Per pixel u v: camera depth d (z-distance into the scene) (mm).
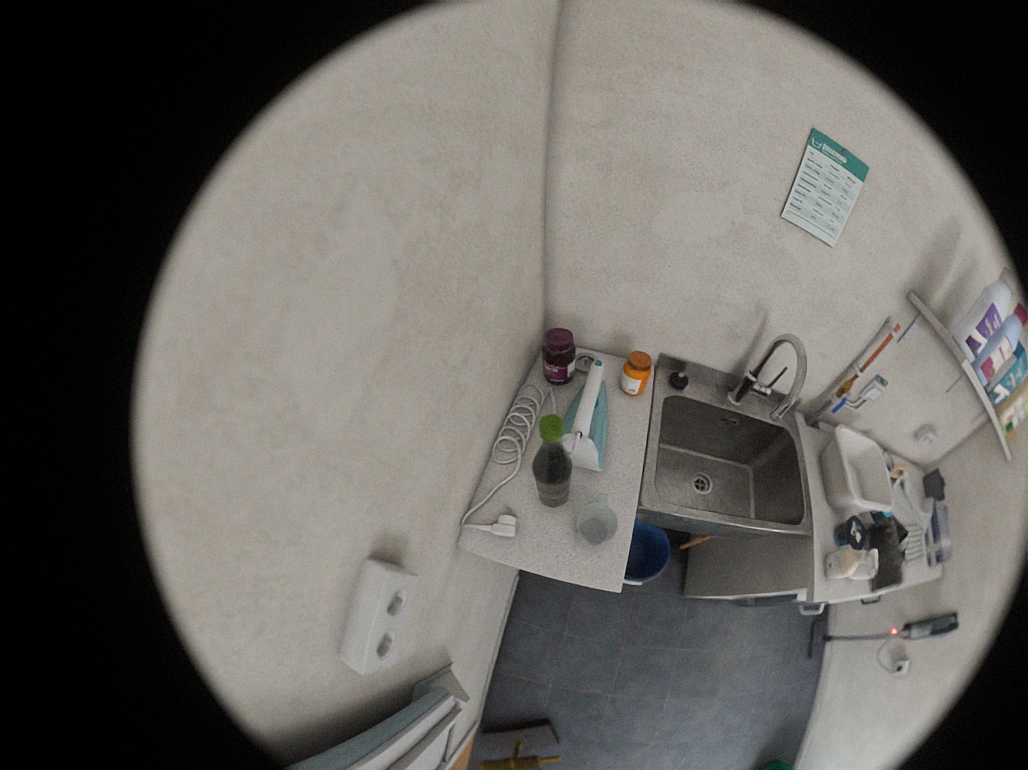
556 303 692
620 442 644
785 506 668
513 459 589
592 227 495
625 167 365
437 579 415
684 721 826
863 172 165
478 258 325
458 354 365
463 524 489
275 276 76
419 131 115
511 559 483
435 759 210
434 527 392
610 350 794
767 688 888
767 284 488
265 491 102
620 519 547
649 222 458
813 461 668
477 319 387
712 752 678
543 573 476
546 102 245
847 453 664
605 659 1036
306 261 97
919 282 255
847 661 736
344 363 171
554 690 925
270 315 85
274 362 99
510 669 963
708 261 496
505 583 997
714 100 195
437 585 416
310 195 69
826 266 385
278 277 79
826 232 321
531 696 893
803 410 763
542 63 156
